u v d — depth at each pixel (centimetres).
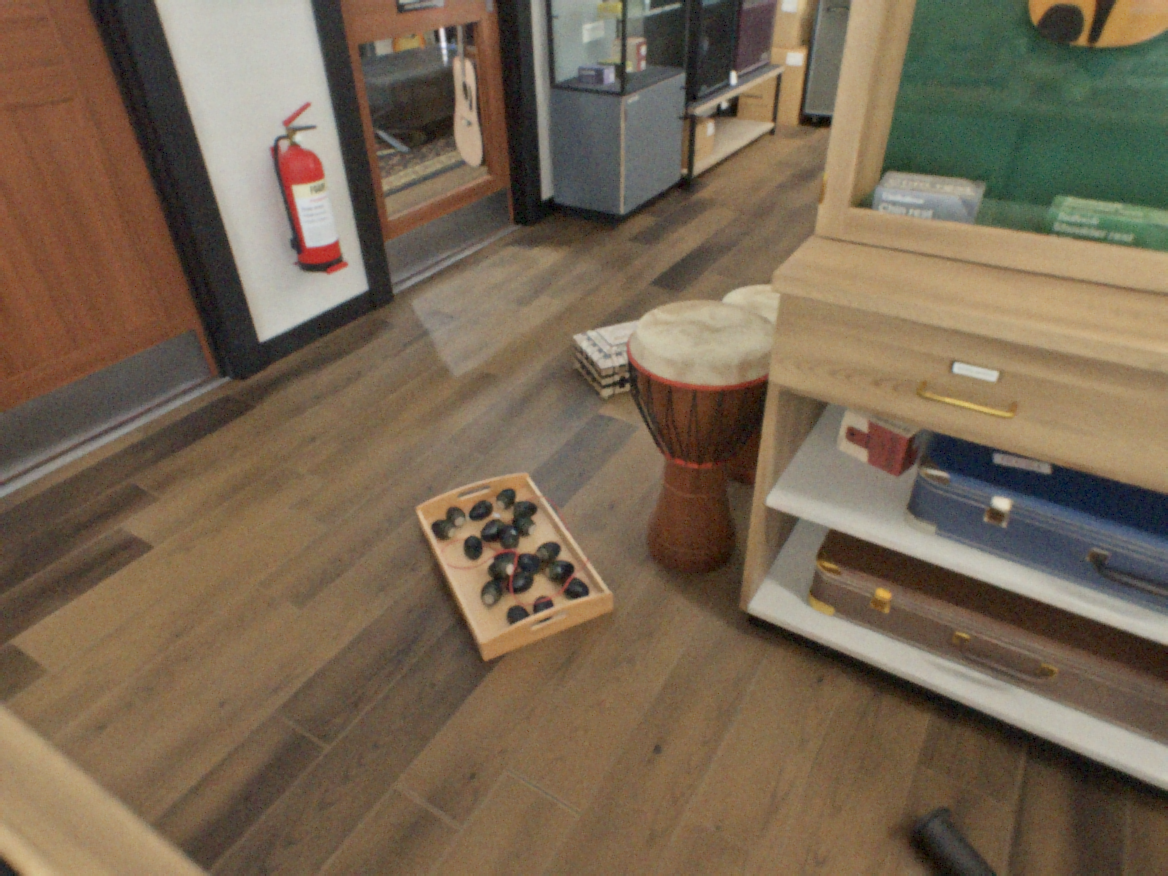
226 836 135.8
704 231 371.9
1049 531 125.4
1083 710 139.2
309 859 132.2
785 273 118.2
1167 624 121.1
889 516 142.4
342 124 268.1
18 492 216.1
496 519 193.4
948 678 146.5
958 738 148.3
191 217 231.6
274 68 243.6
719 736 149.2
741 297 194.8
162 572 189.1
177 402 252.5
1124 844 132.3
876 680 159.1
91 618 177.6
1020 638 138.4
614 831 134.7
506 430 236.1
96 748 150.6
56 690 161.8
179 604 180.3
